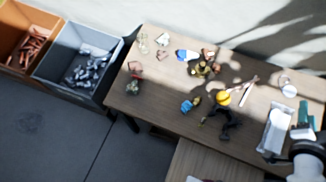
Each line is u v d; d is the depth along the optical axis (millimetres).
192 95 1067
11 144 1834
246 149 982
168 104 1055
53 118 1891
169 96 1068
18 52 1719
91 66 1624
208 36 1147
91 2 1290
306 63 1062
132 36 1450
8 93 1974
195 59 1129
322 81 1074
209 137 1001
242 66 1109
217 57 1129
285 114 1028
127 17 1279
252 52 1130
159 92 1076
